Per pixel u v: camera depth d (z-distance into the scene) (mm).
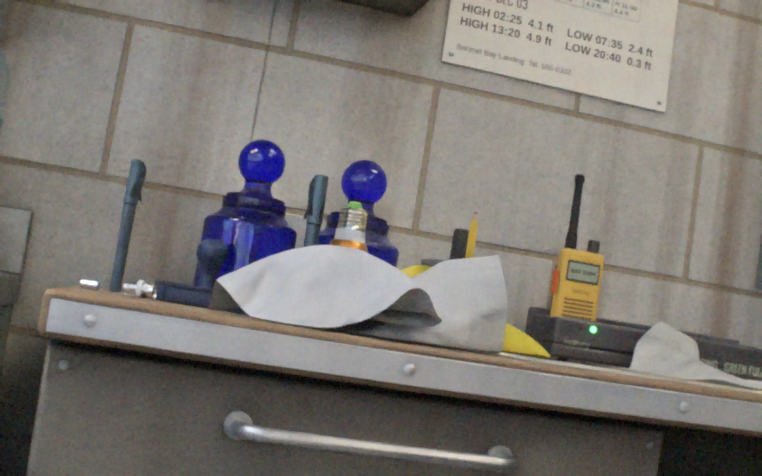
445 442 705
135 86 1302
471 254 1277
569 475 726
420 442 701
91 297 623
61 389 646
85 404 649
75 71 1285
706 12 1507
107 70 1295
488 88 1417
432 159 1393
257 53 1342
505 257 1411
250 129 1335
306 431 682
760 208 1513
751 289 1503
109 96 1294
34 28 1275
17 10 1271
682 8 1497
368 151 1372
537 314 1303
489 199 1410
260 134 1338
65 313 616
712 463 1453
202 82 1323
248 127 1335
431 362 670
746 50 1521
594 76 1452
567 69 1442
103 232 1285
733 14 1519
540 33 1435
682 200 1482
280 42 1350
